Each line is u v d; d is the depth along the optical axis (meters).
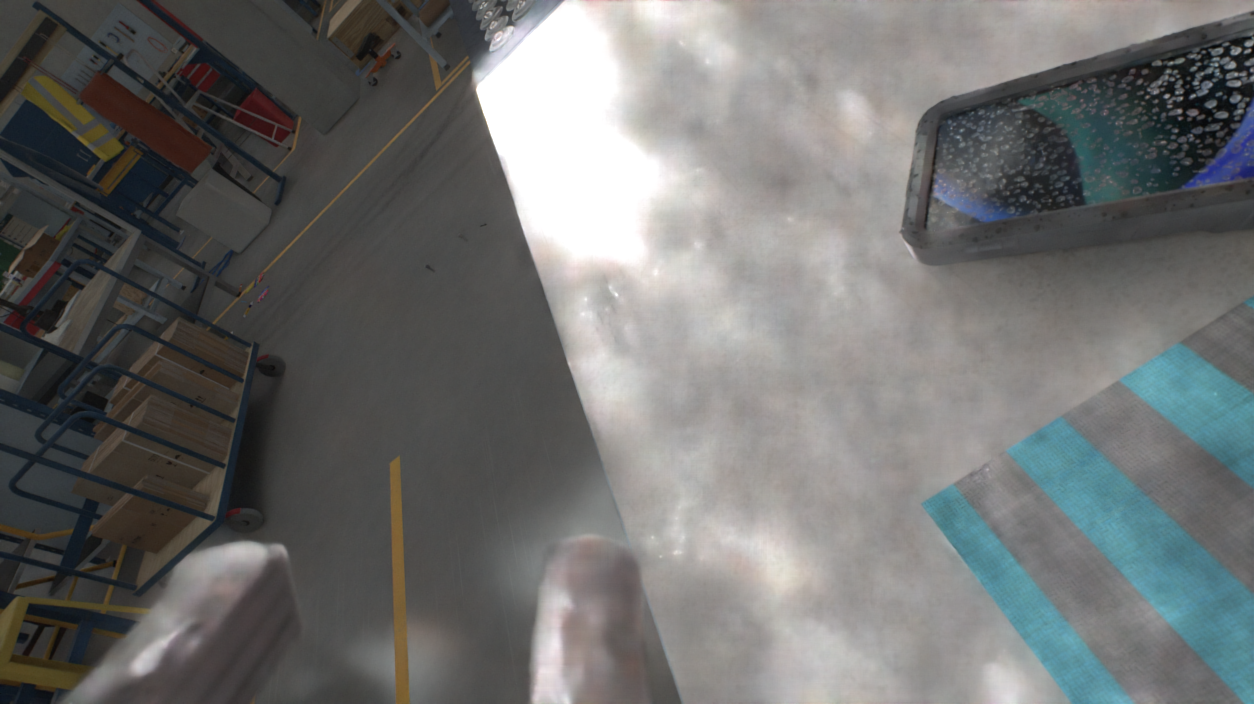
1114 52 0.291
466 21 1.101
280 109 6.649
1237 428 0.218
